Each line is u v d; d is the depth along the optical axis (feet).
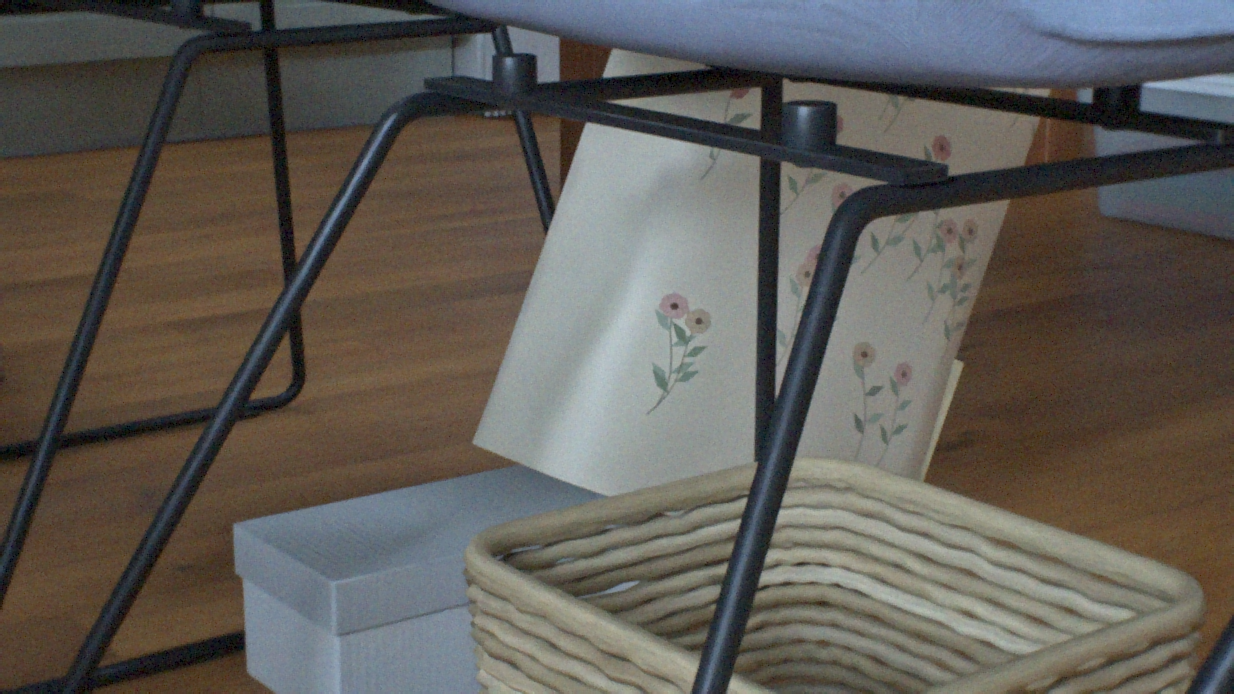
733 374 4.420
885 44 2.503
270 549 4.168
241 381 3.480
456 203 9.788
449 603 4.132
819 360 2.518
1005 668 2.983
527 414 4.395
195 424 6.193
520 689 3.400
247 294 7.900
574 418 4.285
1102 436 6.071
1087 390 6.563
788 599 3.992
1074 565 3.521
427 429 6.142
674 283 4.297
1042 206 9.710
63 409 4.234
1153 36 2.563
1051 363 6.891
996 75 2.535
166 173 10.627
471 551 3.466
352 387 6.599
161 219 9.394
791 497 3.963
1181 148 2.895
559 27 3.093
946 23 2.418
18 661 4.443
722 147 2.864
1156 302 7.767
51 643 4.540
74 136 11.349
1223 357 6.968
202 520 5.341
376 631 4.058
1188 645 3.243
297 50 12.023
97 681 4.268
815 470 3.953
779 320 4.477
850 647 3.973
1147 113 3.077
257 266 8.399
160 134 4.368
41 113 11.217
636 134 4.400
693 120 3.005
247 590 4.315
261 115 11.971
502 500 4.450
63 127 11.303
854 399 4.649
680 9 2.705
